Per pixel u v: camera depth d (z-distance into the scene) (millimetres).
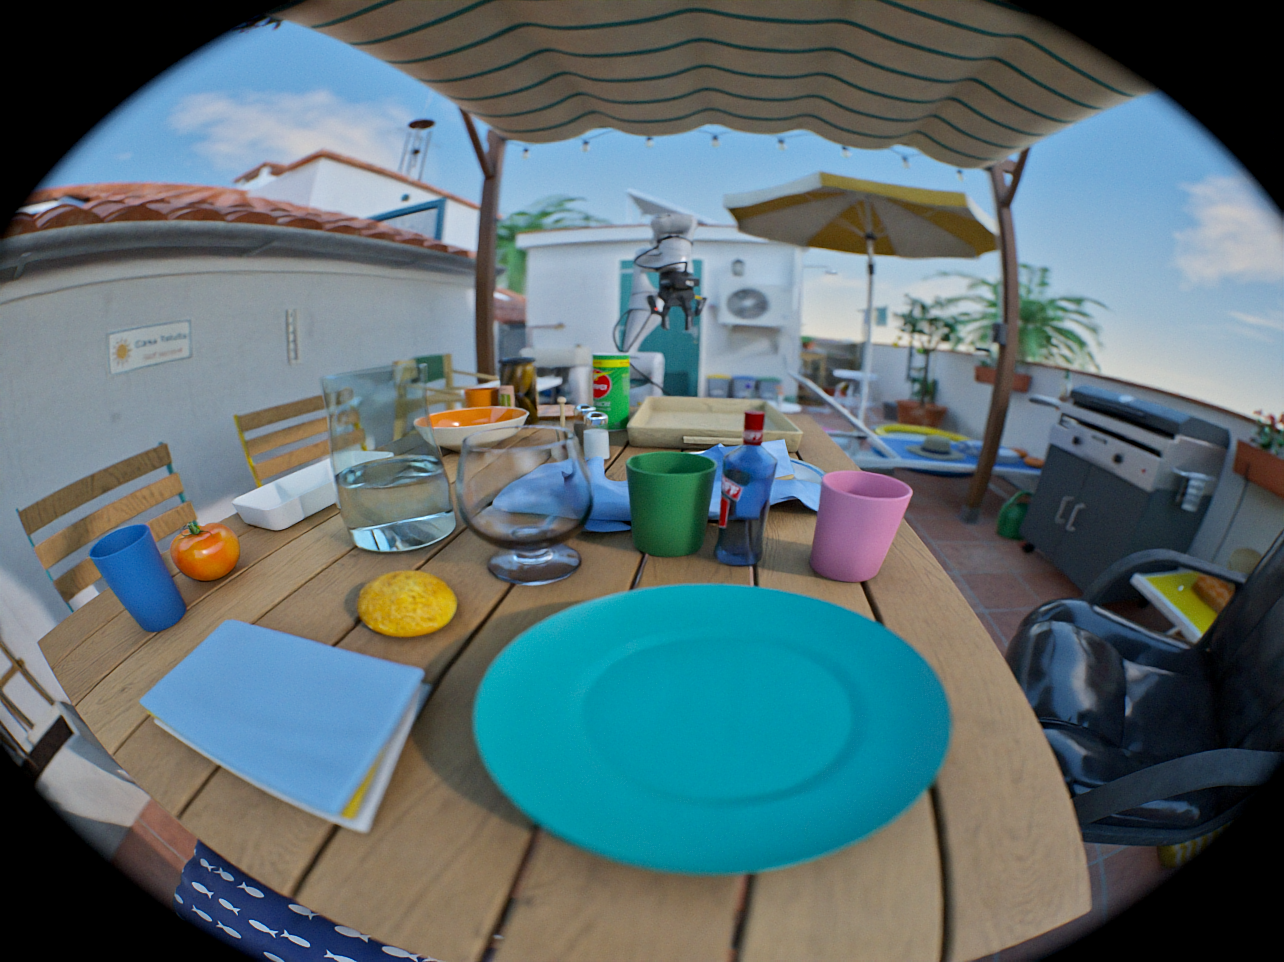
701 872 97
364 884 76
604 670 226
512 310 6008
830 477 364
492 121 1079
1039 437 2266
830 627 248
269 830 87
